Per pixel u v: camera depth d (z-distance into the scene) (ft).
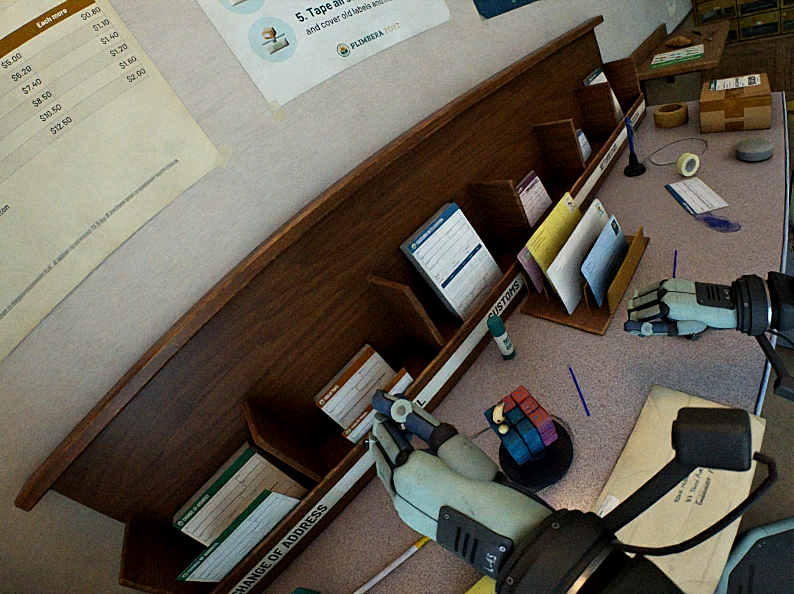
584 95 2.741
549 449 1.299
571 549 0.331
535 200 2.523
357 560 1.347
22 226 0.906
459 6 1.872
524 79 2.326
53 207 0.964
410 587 1.150
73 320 1.083
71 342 1.089
